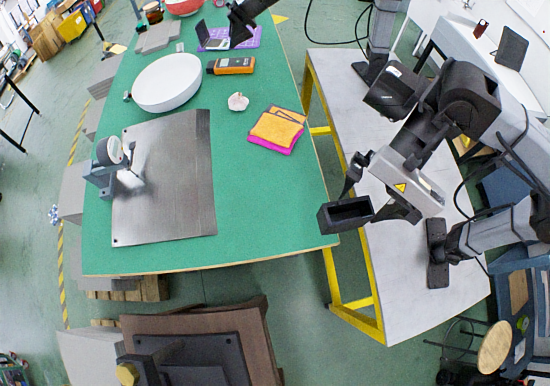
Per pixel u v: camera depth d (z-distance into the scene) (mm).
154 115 607
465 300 484
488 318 1108
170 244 479
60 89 1795
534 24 597
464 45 971
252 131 572
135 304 1106
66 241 1190
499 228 288
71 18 1789
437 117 207
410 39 2185
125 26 2236
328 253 1085
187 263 467
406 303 488
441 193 207
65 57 2102
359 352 1077
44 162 1416
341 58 784
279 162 562
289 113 608
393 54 827
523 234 238
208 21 808
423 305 485
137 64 704
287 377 1016
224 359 489
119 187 505
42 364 712
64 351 524
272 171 553
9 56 1823
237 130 592
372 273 536
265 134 568
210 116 607
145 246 473
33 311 905
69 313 995
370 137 653
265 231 502
